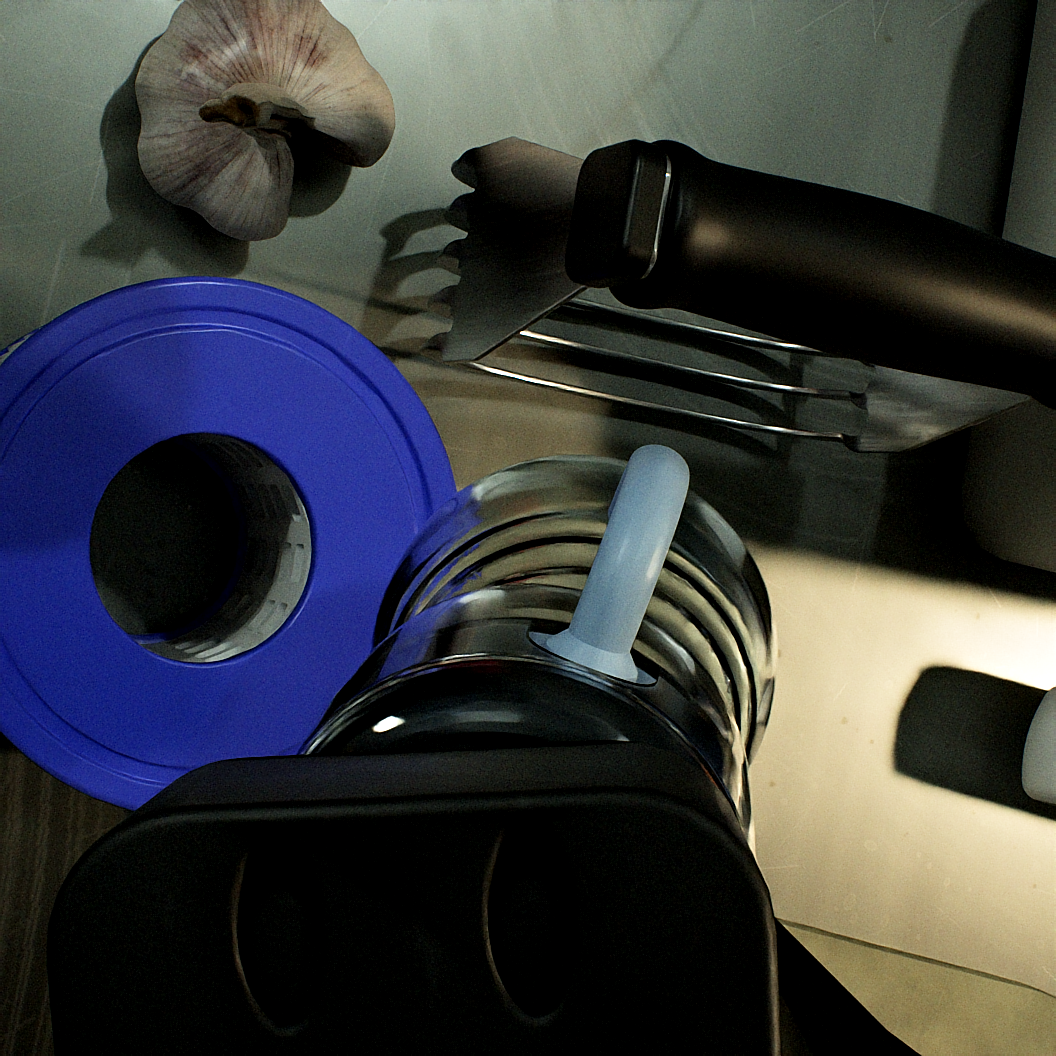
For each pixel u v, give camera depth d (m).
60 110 0.487
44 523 0.409
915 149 0.561
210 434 0.459
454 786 0.139
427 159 0.517
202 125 0.464
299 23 0.469
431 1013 0.136
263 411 0.423
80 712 0.413
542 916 0.138
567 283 0.421
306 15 0.471
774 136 0.548
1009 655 0.575
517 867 0.137
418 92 0.516
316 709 0.428
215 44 0.463
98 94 0.490
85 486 0.412
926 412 0.496
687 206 0.387
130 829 0.136
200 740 0.421
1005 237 0.562
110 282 0.493
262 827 0.136
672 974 0.135
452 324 0.474
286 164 0.468
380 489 0.431
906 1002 0.553
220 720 0.422
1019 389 0.434
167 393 0.416
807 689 0.555
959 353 0.418
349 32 0.478
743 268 0.396
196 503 0.501
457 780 0.142
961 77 0.566
